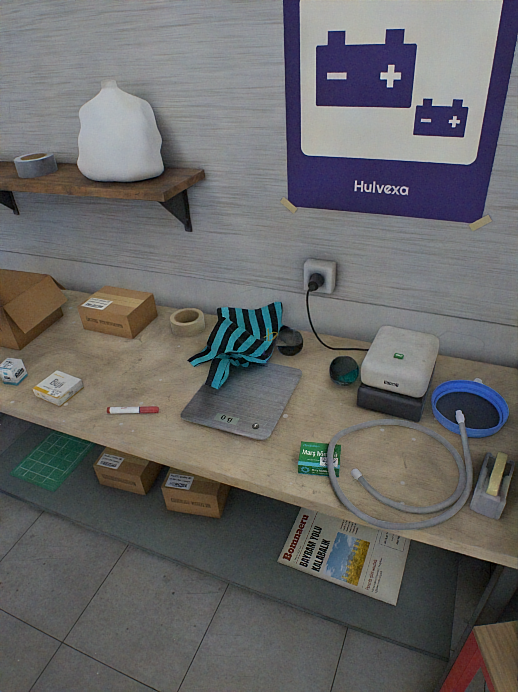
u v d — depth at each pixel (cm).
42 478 181.5
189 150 131.1
